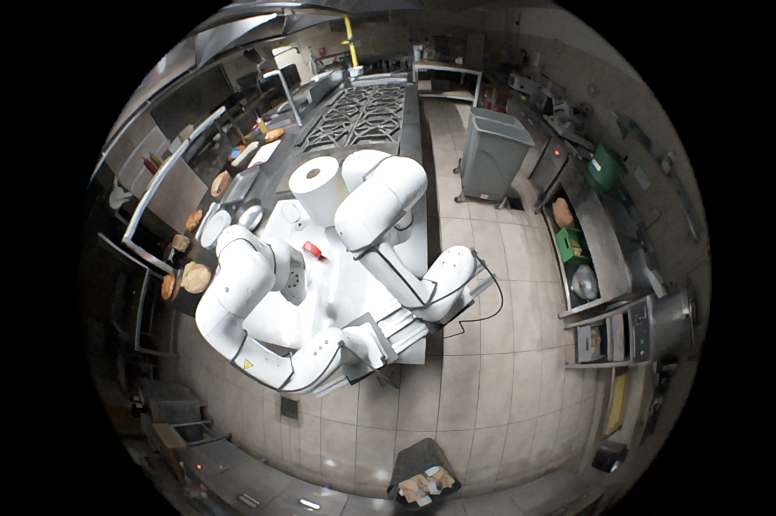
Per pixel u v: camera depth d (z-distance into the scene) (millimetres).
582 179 939
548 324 1369
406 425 1206
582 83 613
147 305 1826
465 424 1165
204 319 189
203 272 718
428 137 2365
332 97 1504
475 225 1765
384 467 1067
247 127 2244
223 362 1432
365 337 519
